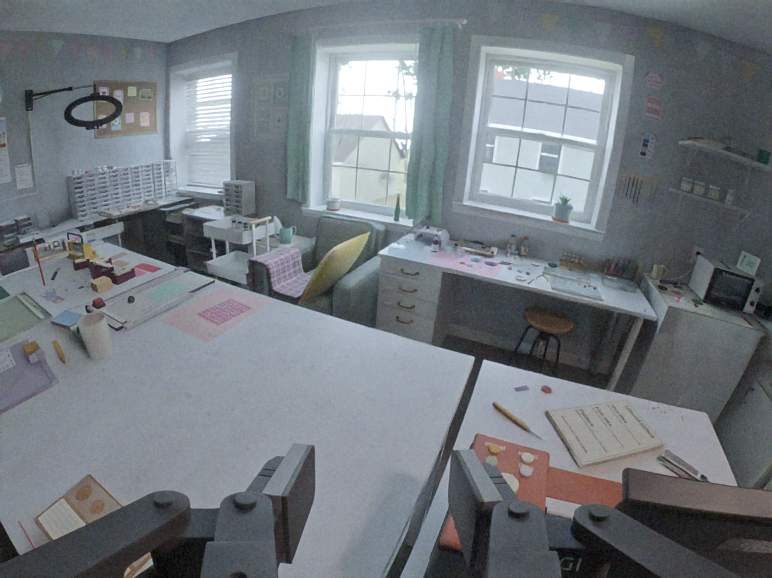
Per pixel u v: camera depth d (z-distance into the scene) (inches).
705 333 59.75
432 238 96.97
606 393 30.29
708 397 62.93
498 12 72.34
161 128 125.91
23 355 24.62
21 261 42.91
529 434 25.48
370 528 17.81
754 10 36.12
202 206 133.79
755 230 64.02
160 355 30.01
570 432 24.98
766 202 60.56
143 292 40.02
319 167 112.47
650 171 72.26
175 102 125.25
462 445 24.33
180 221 115.94
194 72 121.84
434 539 17.36
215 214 112.32
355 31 87.68
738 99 56.14
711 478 19.63
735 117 58.06
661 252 77.22
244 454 21.62
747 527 5.80
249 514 2.56
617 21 62.49
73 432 19.53
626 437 24.18
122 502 16.02
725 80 56.08
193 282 44.15
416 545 16.97
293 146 104.26
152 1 69.35
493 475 3.89
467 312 104.80
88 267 46.62
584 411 27.26
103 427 20.83
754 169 59.75
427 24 80.25
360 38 87.40
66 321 31.48
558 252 88.56
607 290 73.51
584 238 84.60
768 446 44.32
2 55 57.94
